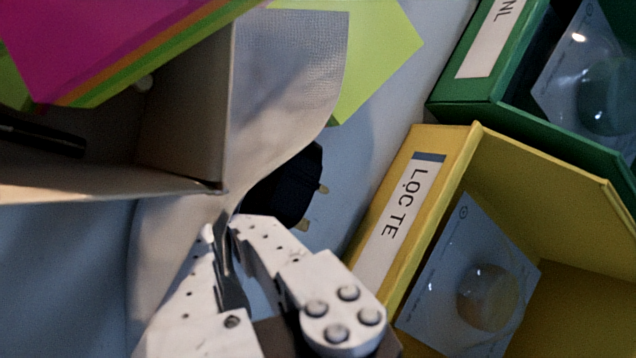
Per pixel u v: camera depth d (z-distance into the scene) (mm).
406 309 328
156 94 212
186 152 179
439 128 335
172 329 124
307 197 254
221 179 163
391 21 285
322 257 139
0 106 208
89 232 240
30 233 225
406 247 298
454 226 343
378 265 307
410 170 333
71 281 239
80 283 241
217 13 143
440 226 387
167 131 196
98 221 242
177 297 145
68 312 240
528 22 319
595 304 423
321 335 114
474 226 358
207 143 167
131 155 246
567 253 431
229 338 120
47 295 233
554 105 358
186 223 252
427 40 357
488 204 420
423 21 352
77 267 239
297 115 253
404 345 382
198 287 149
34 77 135
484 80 330
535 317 455
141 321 237
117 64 141
